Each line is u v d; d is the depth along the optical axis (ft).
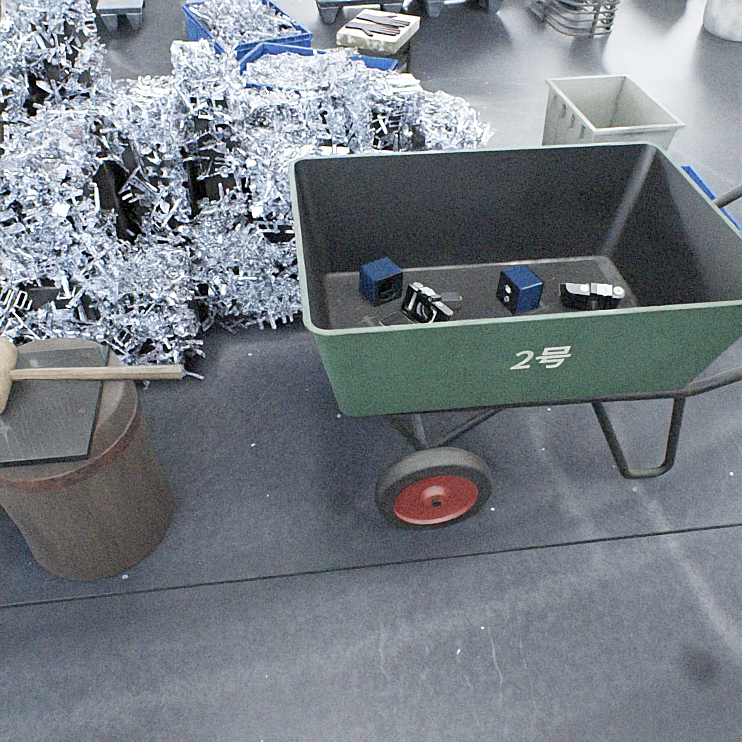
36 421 3.473
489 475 4.244
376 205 4.772
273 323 5.966
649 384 4.173
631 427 5.293
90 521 3.889
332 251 4.935
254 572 4.367
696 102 9.605
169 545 4.494
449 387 3.898
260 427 5.227
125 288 4.907
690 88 9.949
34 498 3.623
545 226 5.046
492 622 4.158
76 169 4.762
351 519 4.659
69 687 3.845
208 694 3.832
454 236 4.995
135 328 5.167
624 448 5.143
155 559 4.420
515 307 4.690
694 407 5.454
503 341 3.565
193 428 5.209
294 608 4.200
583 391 4.142
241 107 5.927
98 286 4.917
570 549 4.525
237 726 3.716
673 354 3.902
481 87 9.844
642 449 5.139
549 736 3.708
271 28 9.660
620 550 4.526
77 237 4.993
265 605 4.210
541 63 10.530
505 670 3.955
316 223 4.783
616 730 3.735
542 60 10.618
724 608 4.249
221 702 3.803
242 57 9.188
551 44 11.115
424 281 5.006
